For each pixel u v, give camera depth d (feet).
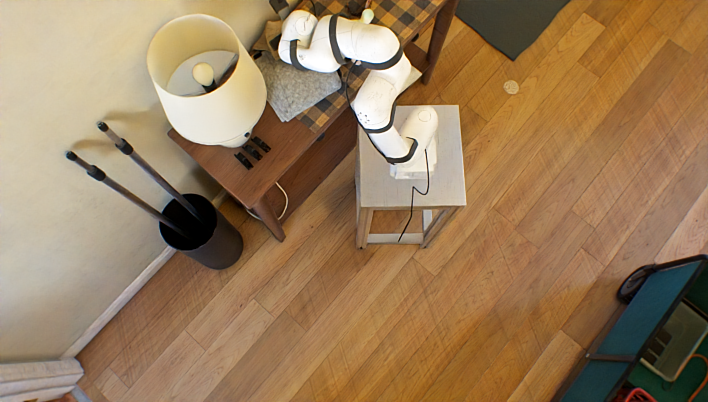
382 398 6.859
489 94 8.034
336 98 5.165
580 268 7.298
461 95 8.034
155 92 4.632
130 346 7.068
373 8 5.440
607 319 7.106
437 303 7.186
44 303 5.552
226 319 7.153
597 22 8.362
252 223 7.517
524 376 6.918
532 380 6.903
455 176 5.159
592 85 8.059
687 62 8.151
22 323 5.466
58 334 6.309
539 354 6.992
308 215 7.542
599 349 6.265
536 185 7.631
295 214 7.547
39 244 4.771
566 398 6.072
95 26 3.593
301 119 5.107
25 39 3.223
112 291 6.719
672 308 5.406
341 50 3.820
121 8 3.671
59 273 5.387
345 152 7.102
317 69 3.967
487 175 7.680
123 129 4.622
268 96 5.110
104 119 4.326
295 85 4.984
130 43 3.974
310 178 7.006
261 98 4.276
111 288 6.635
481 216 7.513
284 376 6.945
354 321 7.130
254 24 5.173
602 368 5.810
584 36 8.295
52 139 3.996
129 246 6.248
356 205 7.217
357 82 5.210
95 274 6.035
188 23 3.981
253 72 4.071
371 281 7.276
